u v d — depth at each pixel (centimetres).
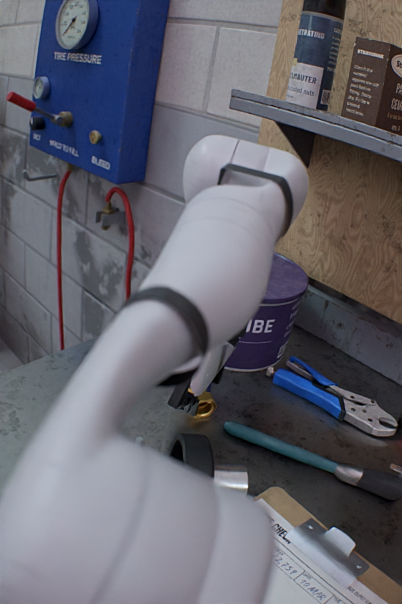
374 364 81.3
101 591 12.7
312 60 63.1
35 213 159.5
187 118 100.8
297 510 52.7
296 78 65.6
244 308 27.2
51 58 115.9
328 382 73.4
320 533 49.6
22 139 154.8
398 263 74.5
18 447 54.8
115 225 128.2
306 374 76.0
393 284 76.1
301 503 54.1
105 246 134.1
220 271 25.9
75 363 71.5
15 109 154.6
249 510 17.2
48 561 12.4
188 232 28.8
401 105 59.6
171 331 22.4
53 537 12.7
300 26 62.7
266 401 70.6
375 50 54.6
